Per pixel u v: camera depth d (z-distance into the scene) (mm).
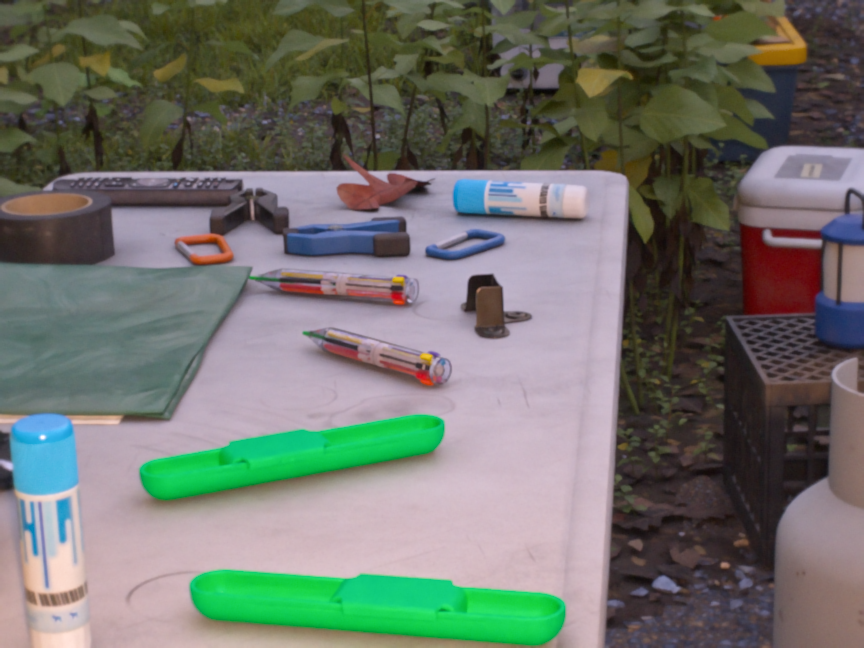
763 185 3872
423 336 1559
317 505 1234
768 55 5318
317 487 1263
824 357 2952
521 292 1668
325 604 1049
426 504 1231
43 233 1761
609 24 3478
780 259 3897
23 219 1759
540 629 1026
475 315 1609
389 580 1068
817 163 4044
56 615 1021
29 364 1506
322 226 1822
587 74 3352
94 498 1255
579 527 1190
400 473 1282
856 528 2275
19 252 1769
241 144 5739
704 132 3361
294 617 1057
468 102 4198
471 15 7783
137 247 1844
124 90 6721
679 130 3375
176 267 1725
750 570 2914
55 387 1448
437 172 2106
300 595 1085
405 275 1641
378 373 1476
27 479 1000
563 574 1129
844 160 4064
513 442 1330
